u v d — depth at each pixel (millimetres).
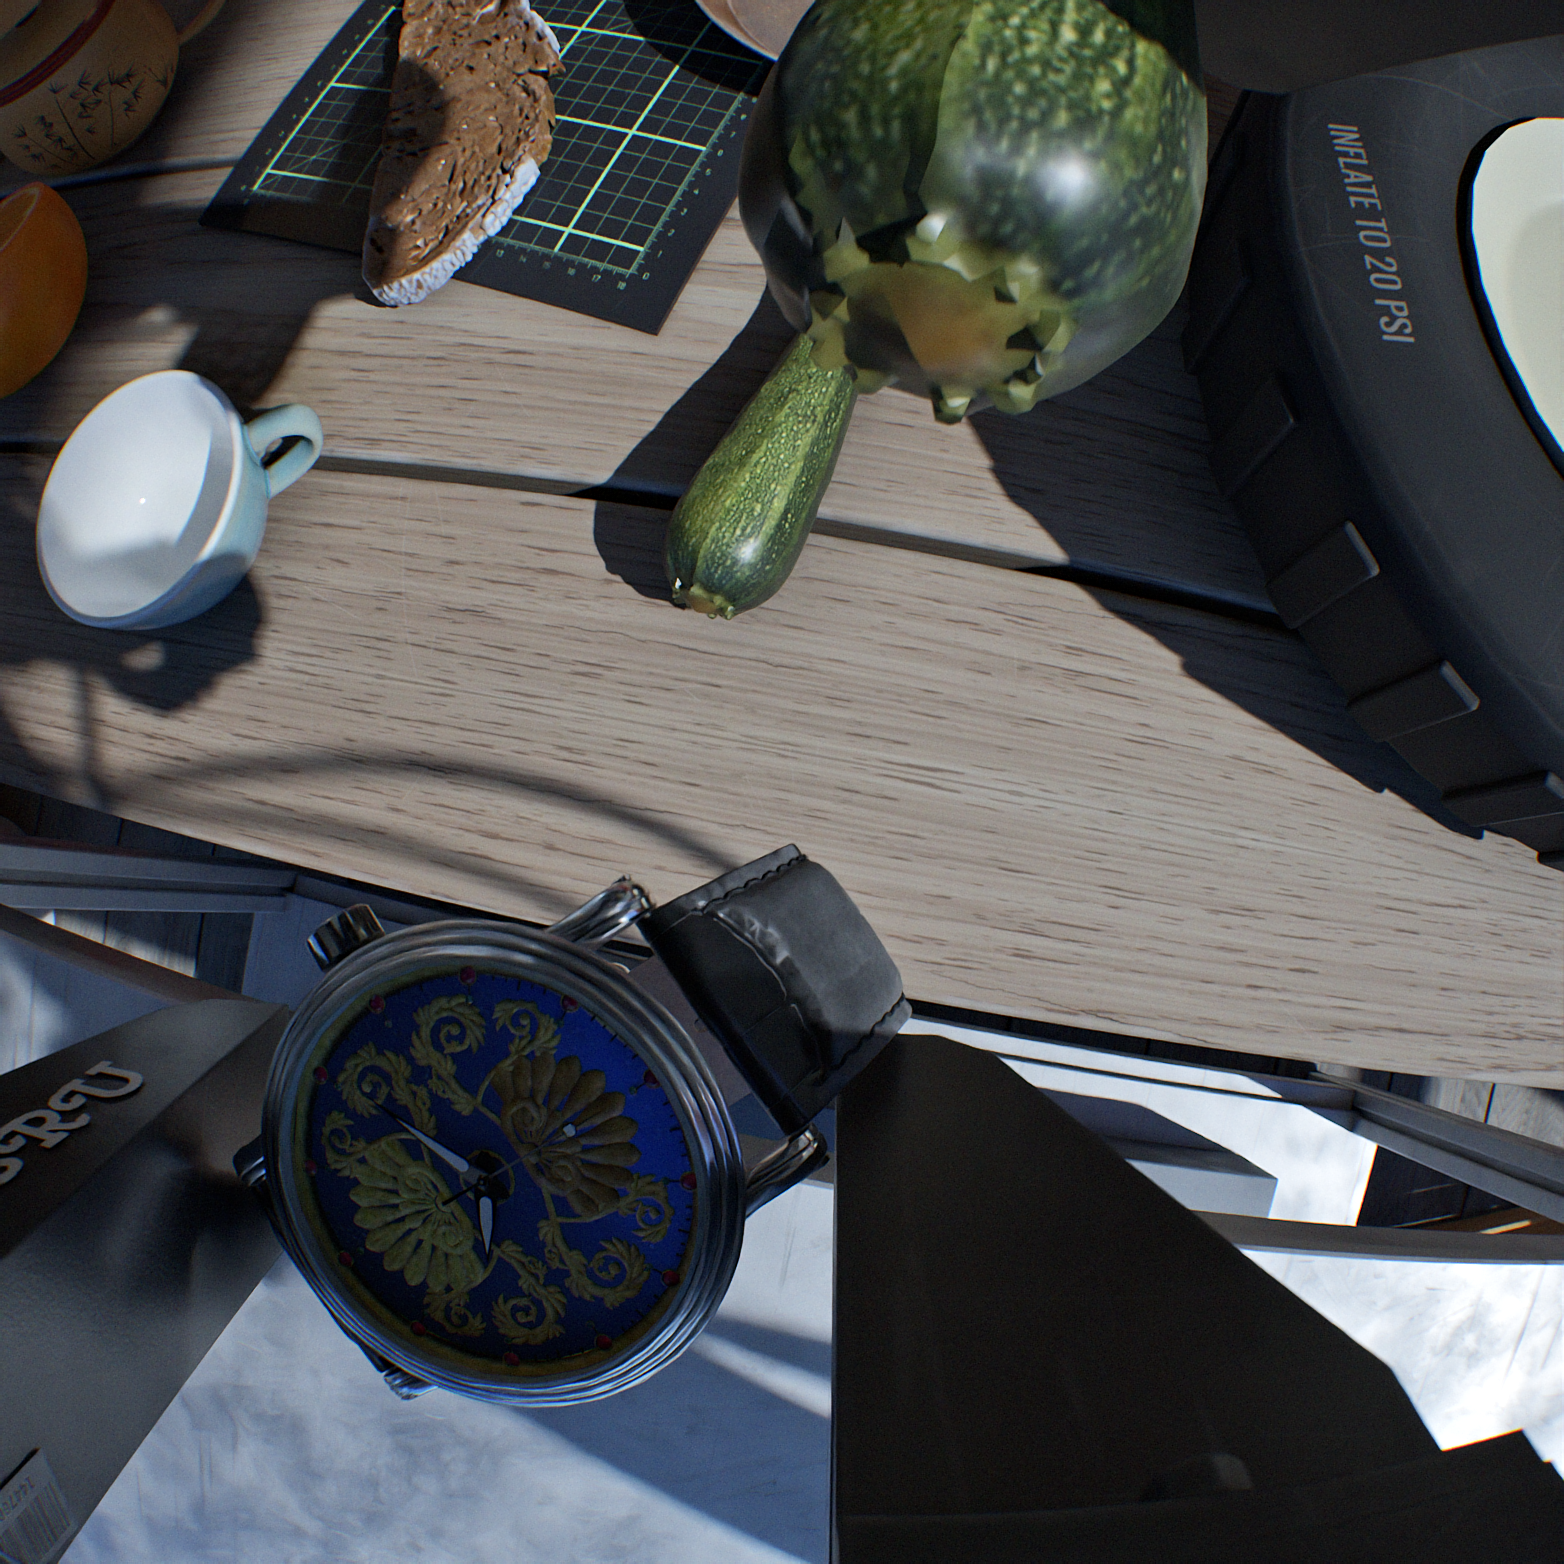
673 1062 87
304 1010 90
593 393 357
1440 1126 731
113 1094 87
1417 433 240
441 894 343
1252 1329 61
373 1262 89
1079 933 334
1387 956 328
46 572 308
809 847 340
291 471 343
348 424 361
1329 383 248
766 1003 94
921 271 72
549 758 346
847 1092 98
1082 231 69
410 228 350
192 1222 88
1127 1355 60
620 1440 301
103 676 356
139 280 374
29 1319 60
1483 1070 322
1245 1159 861
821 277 78
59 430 369
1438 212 251
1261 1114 892
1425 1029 325
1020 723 341
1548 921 326
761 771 342
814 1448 298
